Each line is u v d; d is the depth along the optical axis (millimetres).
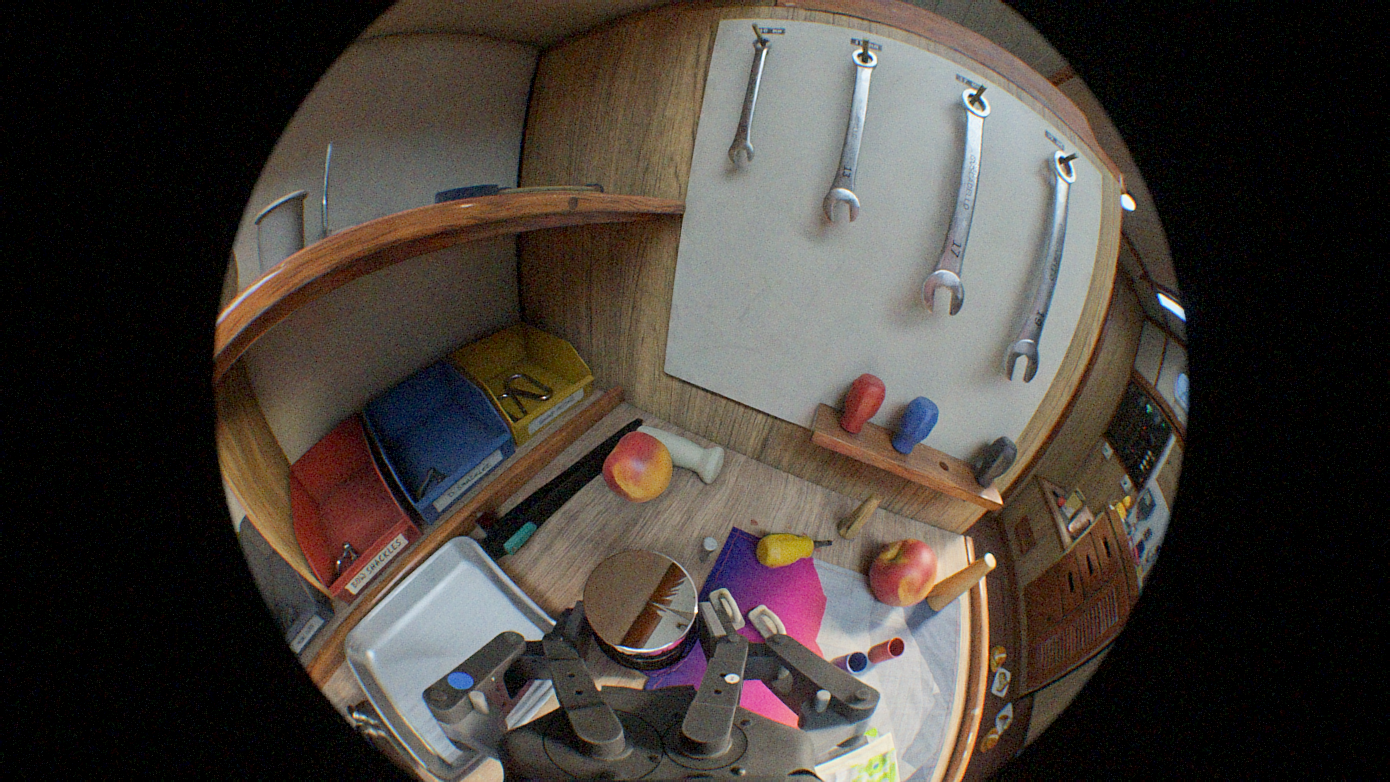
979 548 1083
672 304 321
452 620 137
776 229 240
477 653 53
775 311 277
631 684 145
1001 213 134
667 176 262
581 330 415
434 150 189
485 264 357
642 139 250
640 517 284
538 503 239
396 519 183
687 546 265
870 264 218
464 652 119
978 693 78
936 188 159
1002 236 143
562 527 254
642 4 138
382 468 189
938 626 178
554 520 258
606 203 172
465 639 129
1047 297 123
